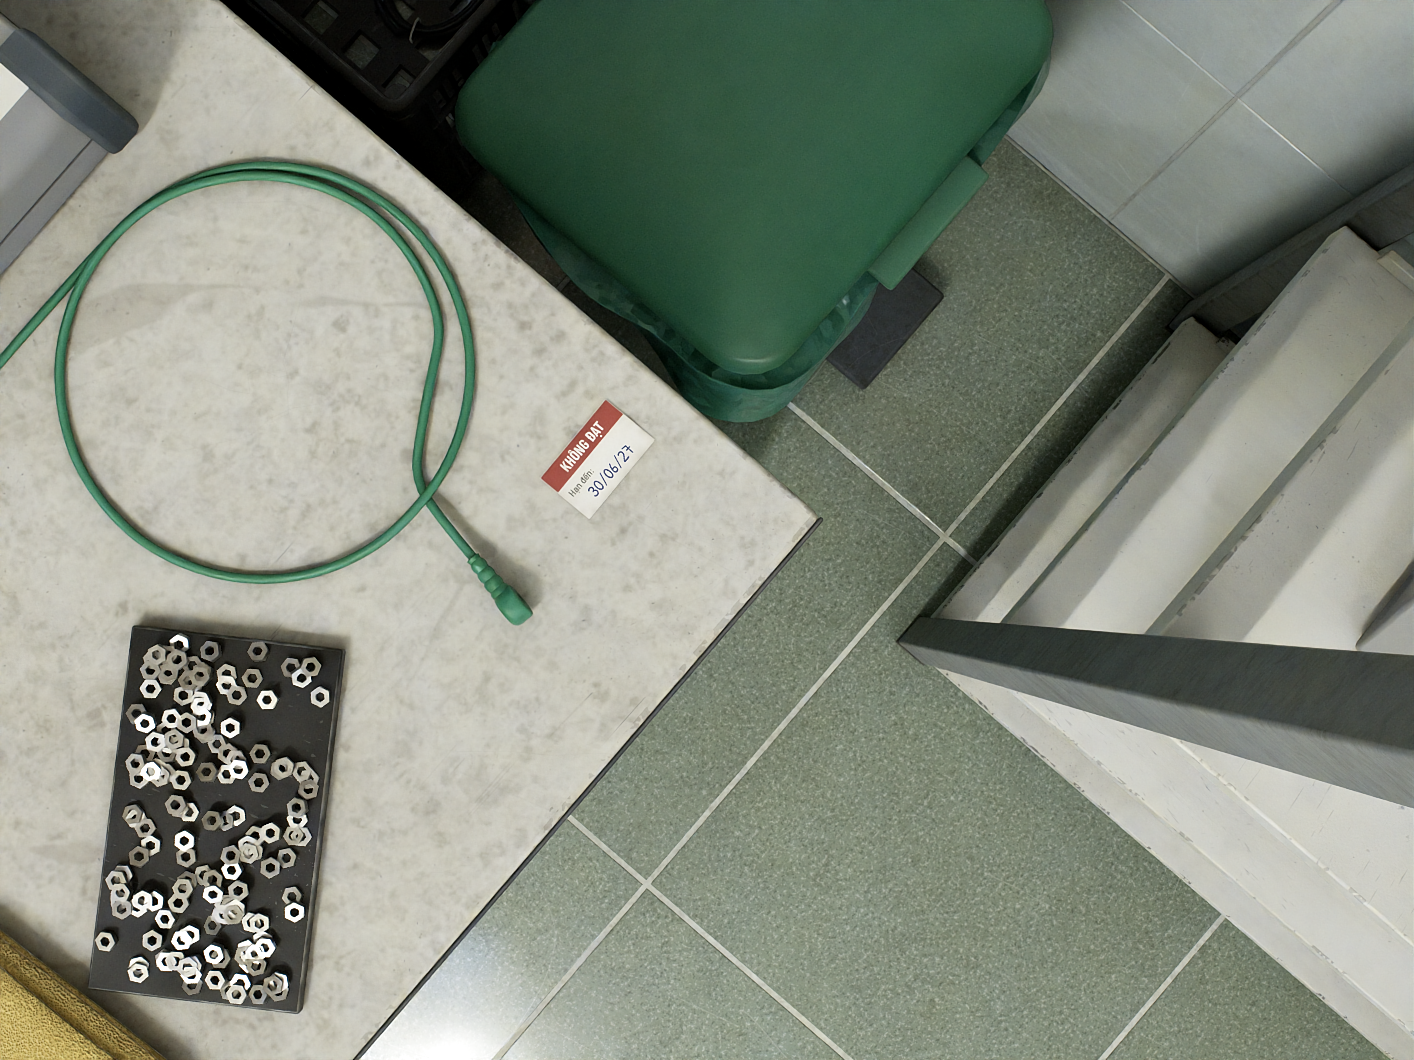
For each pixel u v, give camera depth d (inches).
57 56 25.70
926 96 46.08
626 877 63.06
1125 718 31.41
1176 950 62.92
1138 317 63.73
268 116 28.28
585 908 63.02
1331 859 29.39
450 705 27.94
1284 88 45.69
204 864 27.56
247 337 28.15
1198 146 52.64
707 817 63.16
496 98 46.34
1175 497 44.97
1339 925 44.58
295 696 27.65
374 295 28.17
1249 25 44.25
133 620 28.00
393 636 27.98
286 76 28.30
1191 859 59.12
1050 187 63.90
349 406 28.11
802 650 63.33
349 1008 27.77
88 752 27.92
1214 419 45.04
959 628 51.44
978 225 63.86
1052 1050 62.81
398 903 27.83
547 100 46.08
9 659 27.98
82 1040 27.14
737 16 45.95
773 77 45.90
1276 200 51.84
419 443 27.89
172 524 28.05
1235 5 43.91
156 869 27.56
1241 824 44.67
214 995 27.49
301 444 28.09
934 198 46.80
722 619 27.98
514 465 28.07
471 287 28.17
